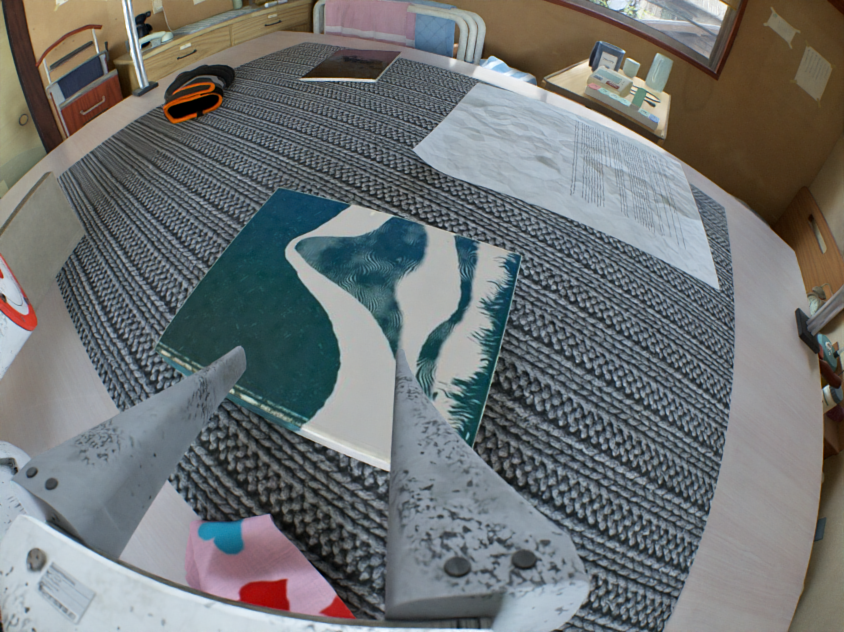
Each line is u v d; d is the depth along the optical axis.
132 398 0.224
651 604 0.168
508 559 0.051
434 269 0.283
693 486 0.222
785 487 0.211
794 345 0.322
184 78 0.478
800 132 0.898
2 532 0.086
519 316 0.302
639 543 0.198
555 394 0.265
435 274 0.280
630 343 0.297
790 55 0.683
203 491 0.198
